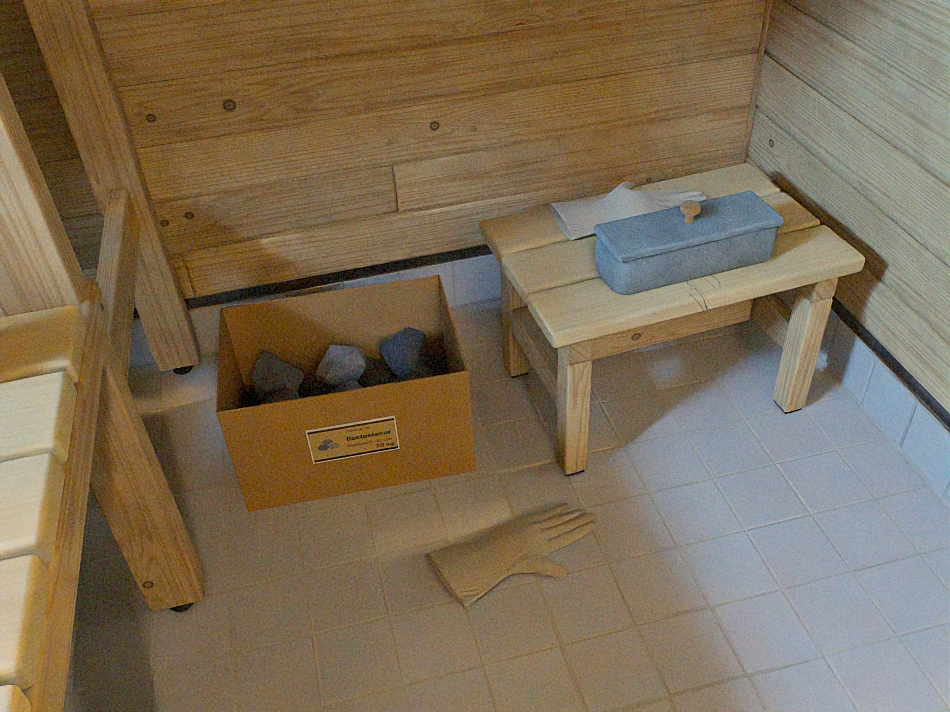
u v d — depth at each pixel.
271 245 1.474
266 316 1.367
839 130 1.308
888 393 1.316
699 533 1.219
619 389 1.452
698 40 1.431
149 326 1.455
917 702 1.018
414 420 1.239
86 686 1.090
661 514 1.248
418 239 1.536
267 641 1.125
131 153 1.271
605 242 1.148
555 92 1.426
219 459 1.377
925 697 1.022
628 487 1.289
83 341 0.785
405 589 1.174
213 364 1.557
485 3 1.311
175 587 1.122
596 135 1.494
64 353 0.740
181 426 1.439
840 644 1.080
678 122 1.517
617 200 1.309
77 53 1.170
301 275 1.524
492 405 1.438
